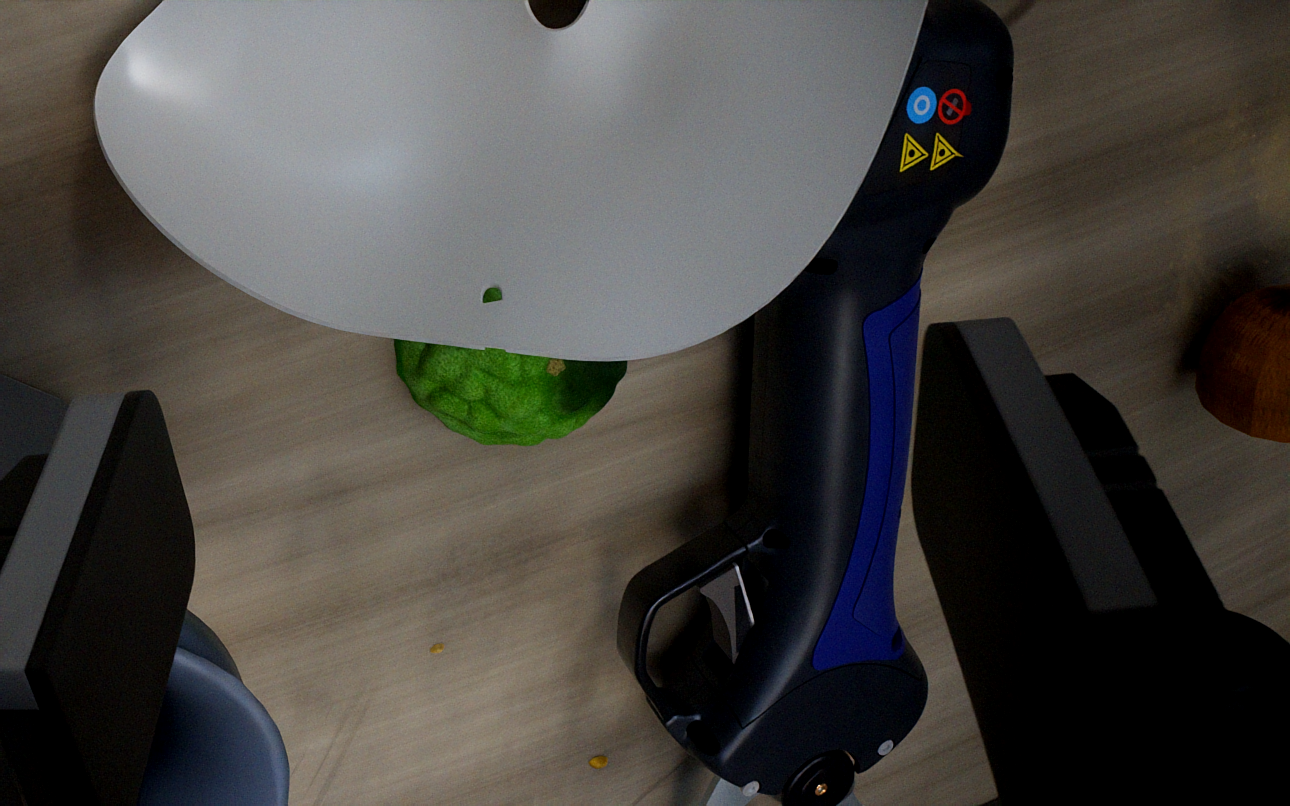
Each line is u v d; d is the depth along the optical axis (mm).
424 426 349
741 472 367
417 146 284
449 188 278
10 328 325
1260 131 348
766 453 332
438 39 285
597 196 260
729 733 349
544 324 253
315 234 281
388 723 385
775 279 236
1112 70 334
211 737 213
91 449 117
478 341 255
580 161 265
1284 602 429
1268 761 62
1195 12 330
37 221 315
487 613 374
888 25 235
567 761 400
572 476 360
